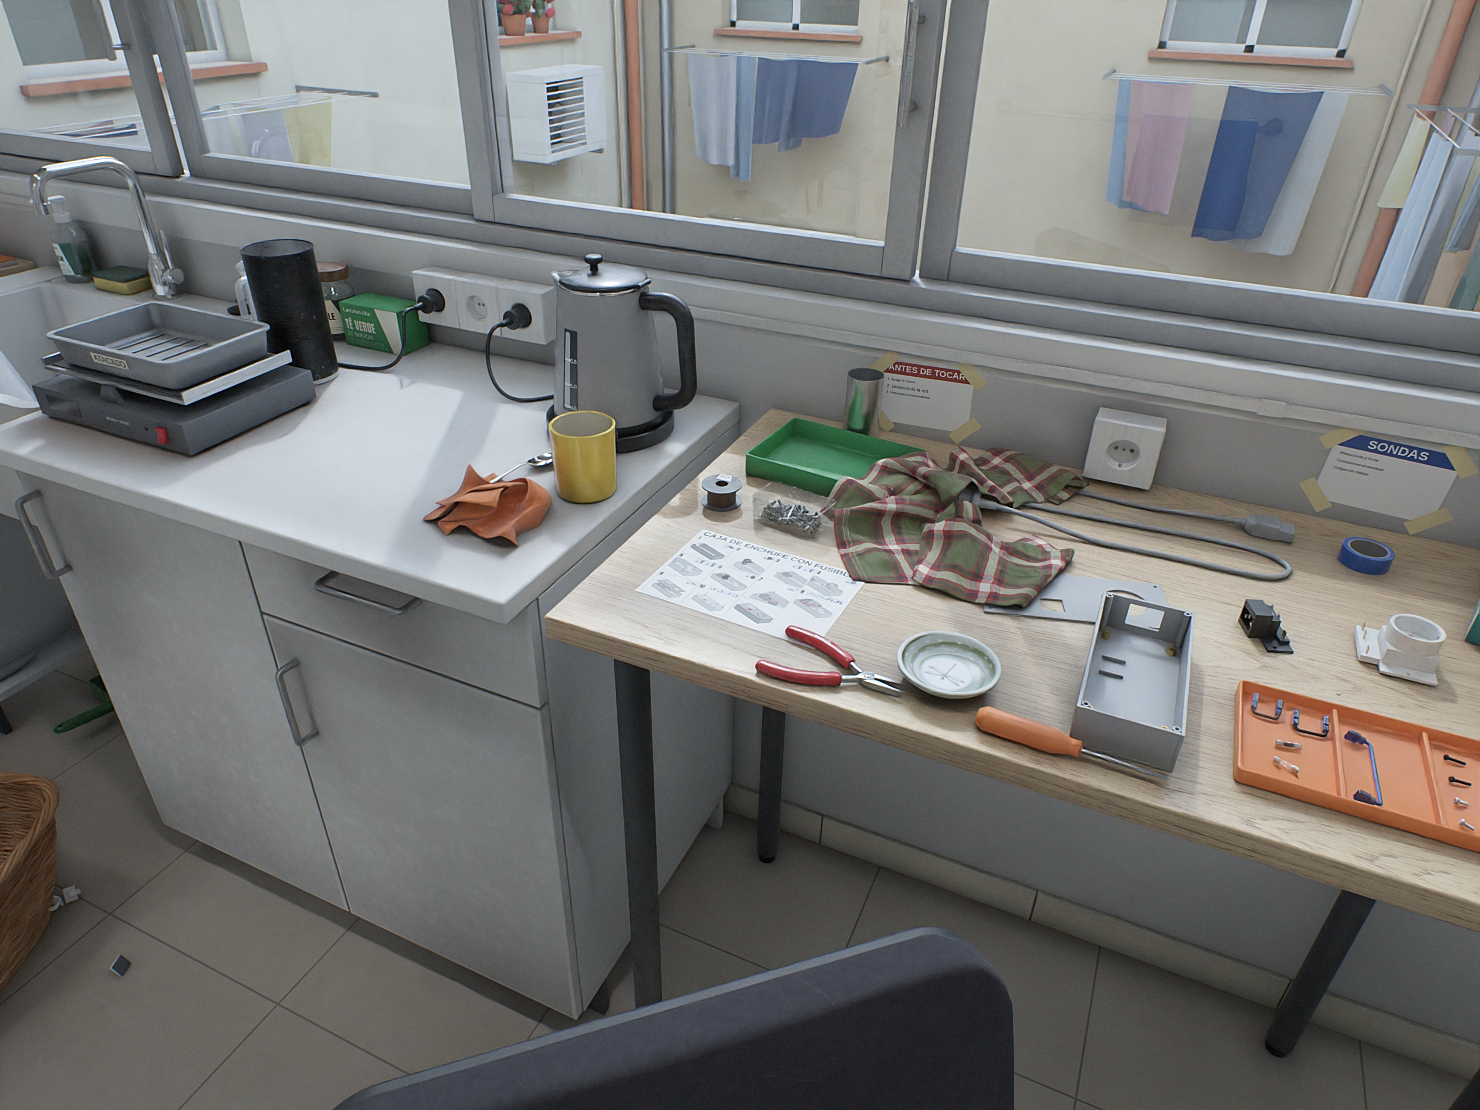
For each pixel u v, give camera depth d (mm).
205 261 1824
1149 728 800
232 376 1309
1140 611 1014
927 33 1170
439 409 1426
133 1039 1507
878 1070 607
